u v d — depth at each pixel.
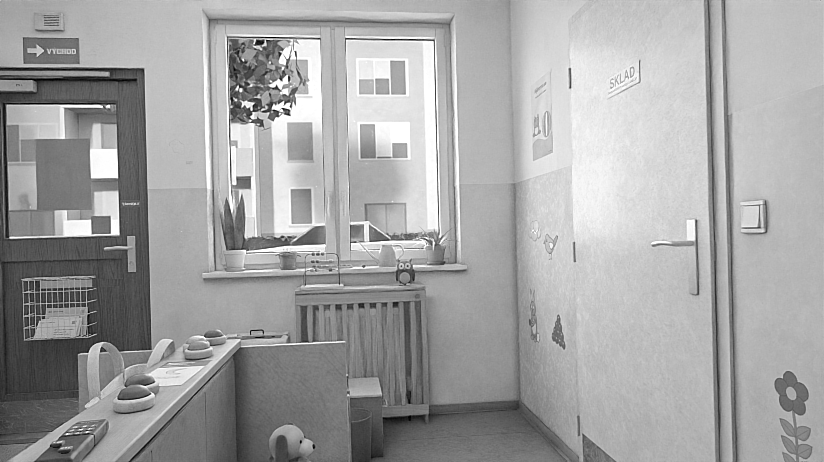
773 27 1.327
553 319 2.813
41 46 3.101
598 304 2.237
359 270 3.263
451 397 3.364
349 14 3.347
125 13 3.156
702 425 1.591
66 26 3.120
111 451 0.719
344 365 1.540
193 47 3.198
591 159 2.267
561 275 2.692
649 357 1.864
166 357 1.291
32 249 3.153
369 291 3.114
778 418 1.342
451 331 3.365
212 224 3.319
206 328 3.202
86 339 3.202
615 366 2.106
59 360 3.185
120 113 3.209
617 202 2.058
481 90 3.390
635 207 1.930
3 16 3.082
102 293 3.212
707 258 1.550
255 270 3.315
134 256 3.209
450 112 3.530
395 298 3.136
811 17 1.219
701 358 1.588
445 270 3.327
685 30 1.623
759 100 1.378
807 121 1.236
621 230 2.033
